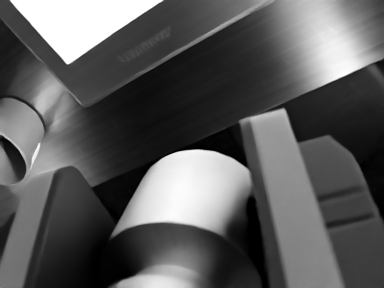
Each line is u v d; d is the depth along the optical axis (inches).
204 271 2.13
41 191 2.35
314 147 2.16
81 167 16.19
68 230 2.31
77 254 2.34
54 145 15.62
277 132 2.10
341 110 28.47
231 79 12.48
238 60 12.01
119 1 10.43
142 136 14.58
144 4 10.39
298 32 11.11
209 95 13.00
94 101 12.87
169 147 14.72
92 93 12.63
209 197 2.36
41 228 2.11
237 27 11.33
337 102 28.10
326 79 11.92
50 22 11.13
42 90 13.92
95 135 14.92
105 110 14.07
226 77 12.46
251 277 2.17
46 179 2.42
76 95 12.78
